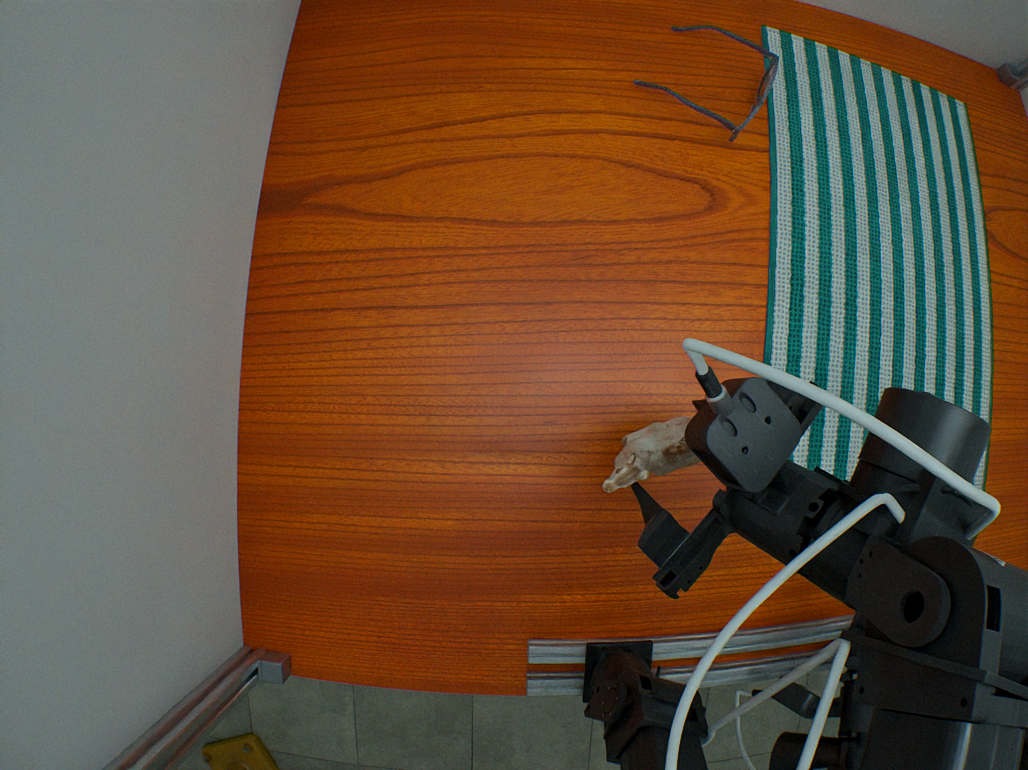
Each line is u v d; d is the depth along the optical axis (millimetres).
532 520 494
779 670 462
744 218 519
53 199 236
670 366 506
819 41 540
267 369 507
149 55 299
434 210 519
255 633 484
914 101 532
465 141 526
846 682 372
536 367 506
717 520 298
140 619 319
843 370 502
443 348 508
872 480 206
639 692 333
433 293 512
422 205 520
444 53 535
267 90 503
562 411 503
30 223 220
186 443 405
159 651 336
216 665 422
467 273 514
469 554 492
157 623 340
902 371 502
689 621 485
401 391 505
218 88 405
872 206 518
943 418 182
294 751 1171
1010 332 508
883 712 140
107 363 301
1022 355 506
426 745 1176
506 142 525
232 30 407
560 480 497
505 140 526
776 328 506
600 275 513
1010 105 538
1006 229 520
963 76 541
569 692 460
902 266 512
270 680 454
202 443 431
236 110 445
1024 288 513
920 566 149
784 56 534
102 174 277
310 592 488
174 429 386
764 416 229
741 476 226
